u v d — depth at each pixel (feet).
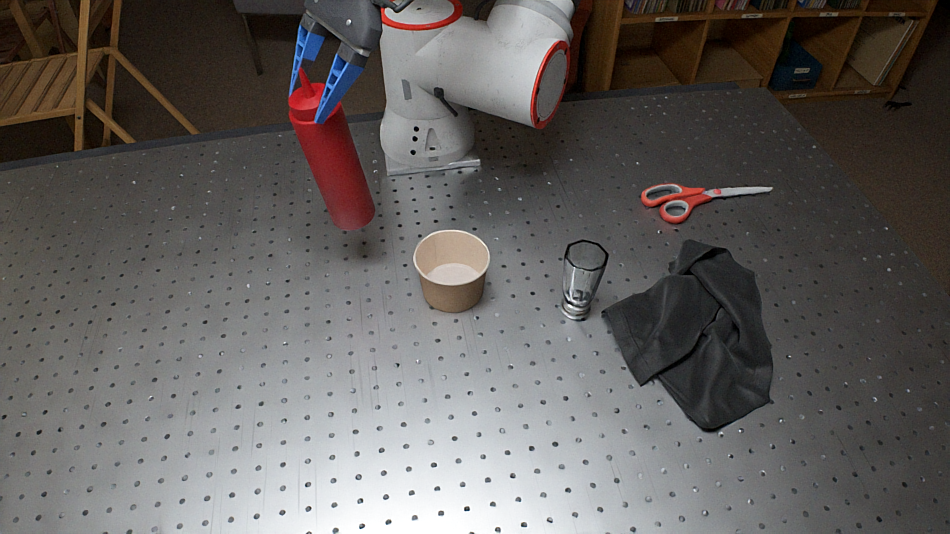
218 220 2.742
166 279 2.496
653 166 3.003
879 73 7.771
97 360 2.214
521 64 2.363
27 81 5.386
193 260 2.571
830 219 2.744
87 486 1.874
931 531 1.746
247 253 2.598
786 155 3.082
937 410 2.040
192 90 8.071
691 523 1.802
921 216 6.319
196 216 2.763
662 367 2.134
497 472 1.928
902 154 7.116
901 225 6.213
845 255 2.582
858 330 2.298
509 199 2.829
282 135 3.193
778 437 1.993
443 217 2.746
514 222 2.723
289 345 2.268
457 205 2.801
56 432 2.004
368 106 7.710
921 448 1.941
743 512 1.820
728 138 3.177
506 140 3.148
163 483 1.890
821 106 7.822
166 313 2.386
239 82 8.183
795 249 2.607
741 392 2.108
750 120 3.301
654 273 2.511
